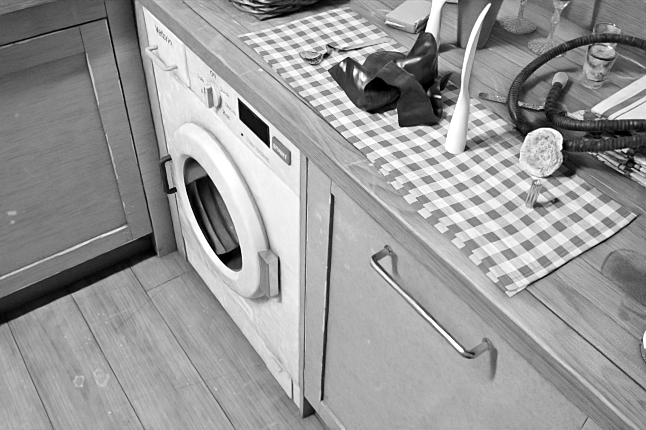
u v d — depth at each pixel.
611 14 1.103
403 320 0.957
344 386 1.264
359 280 1.027
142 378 1.629
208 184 1.555
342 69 0.976
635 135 0.793
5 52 1.303
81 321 1.752
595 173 0.857
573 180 0.842
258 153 1.145
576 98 0.989
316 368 1.334
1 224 1.543
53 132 1.483
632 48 1.096
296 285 1.243
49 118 1.456
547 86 1.012
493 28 1.149
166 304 1.803
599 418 0.624
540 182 0.776
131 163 1.659
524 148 0.853
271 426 1.543
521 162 0.853
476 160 0.867
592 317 0.681
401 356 1.009
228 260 1.547
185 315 1.777
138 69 1.510
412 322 0.937
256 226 1.246
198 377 1.635
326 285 1.126
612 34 0.980
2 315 1.760
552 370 0.655
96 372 1.638
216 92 1.181
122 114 1.556
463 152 0.879
